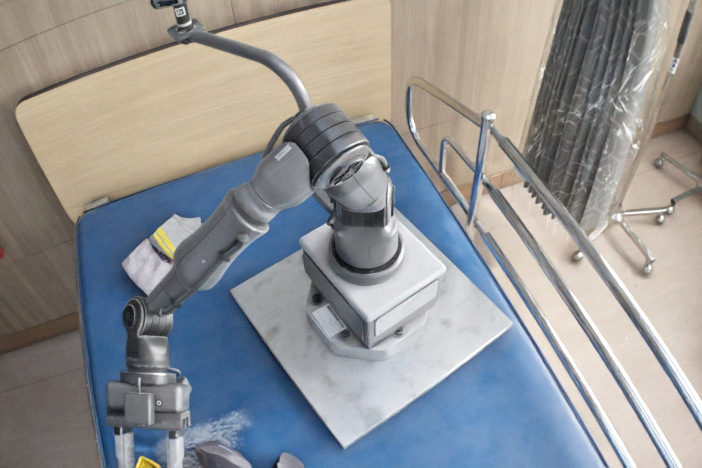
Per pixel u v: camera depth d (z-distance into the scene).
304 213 1.283
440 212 1.267
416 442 0.935
